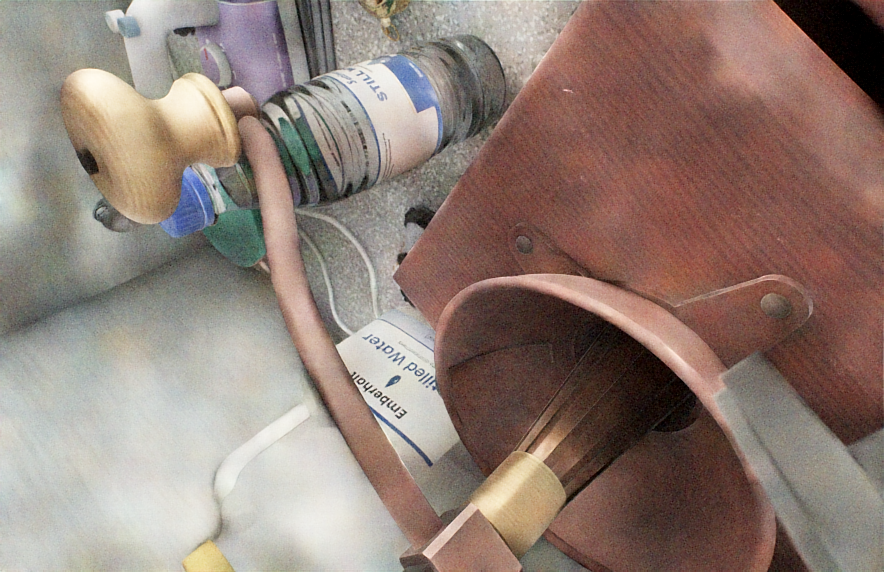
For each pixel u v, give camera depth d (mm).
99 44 654
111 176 165
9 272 700
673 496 209
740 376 65
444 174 458
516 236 220
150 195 165
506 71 373
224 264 850
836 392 167
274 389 690
